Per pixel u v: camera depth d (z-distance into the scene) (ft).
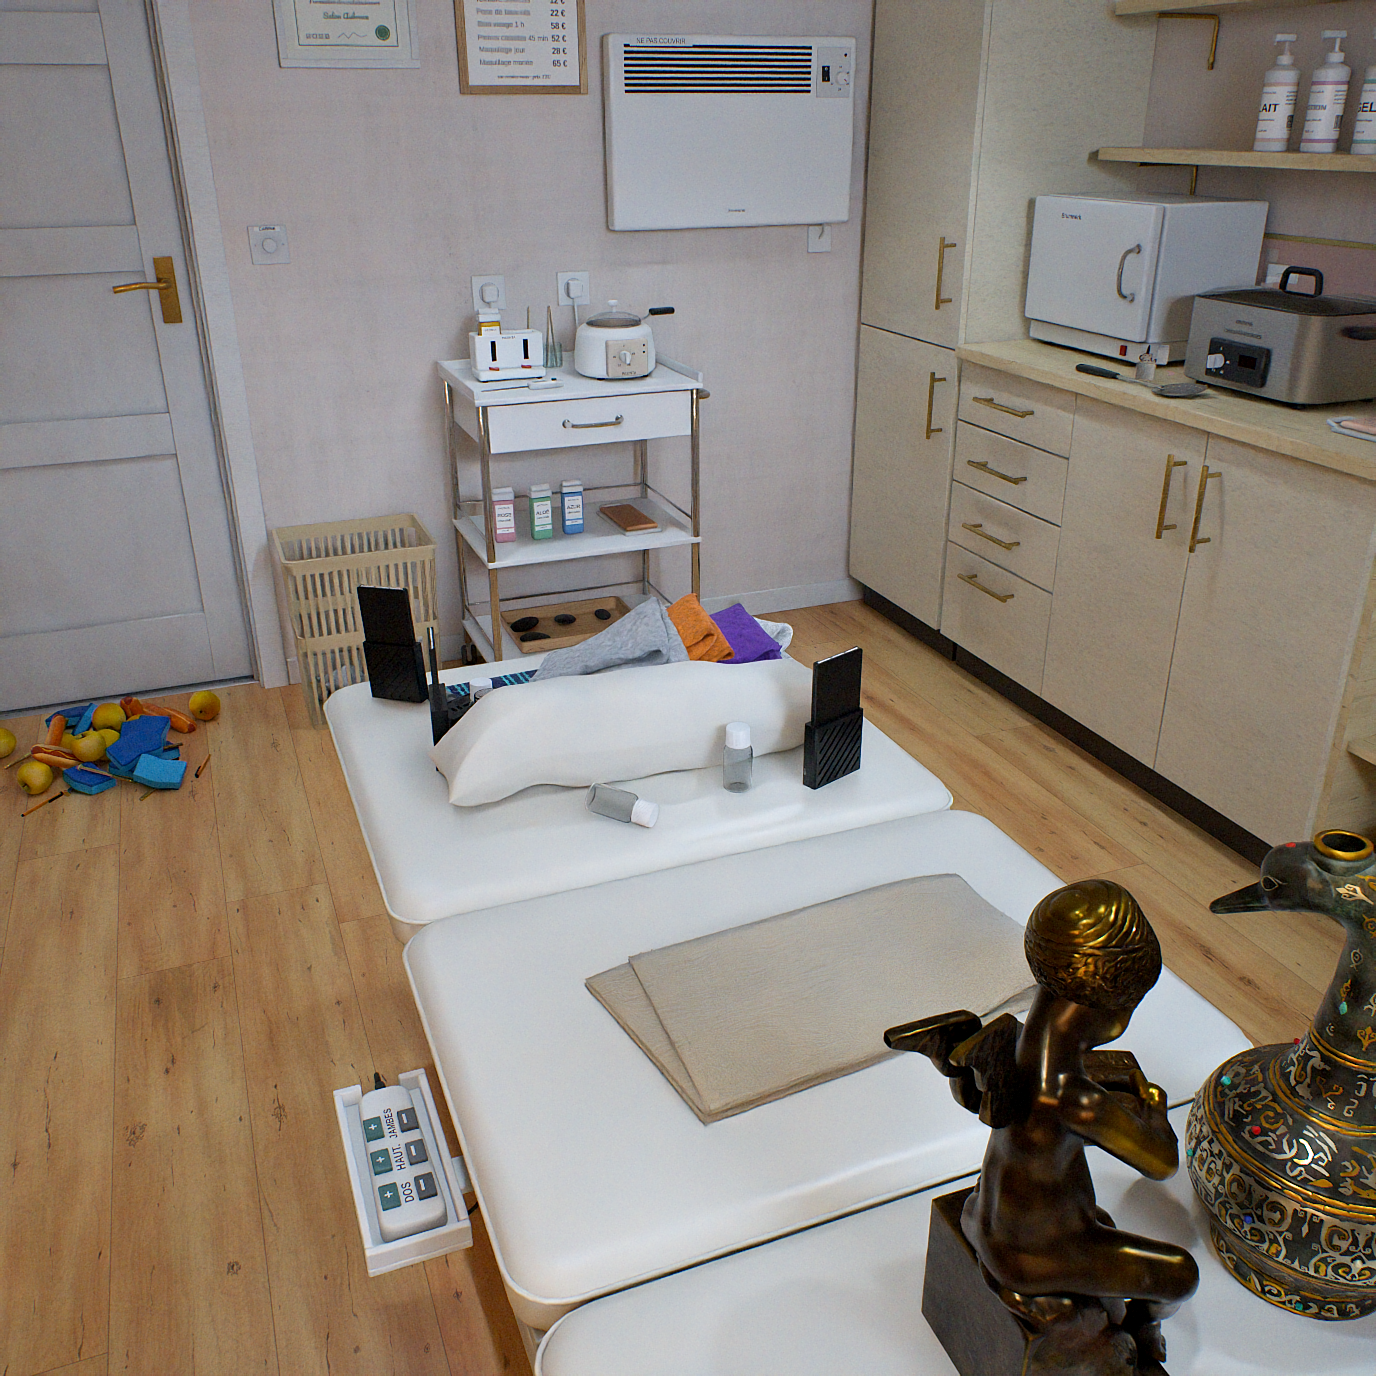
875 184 11.056
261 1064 6.667
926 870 4.583
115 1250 5.579
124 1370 5.045
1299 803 7.684
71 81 9.128
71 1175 5.975
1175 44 9.708
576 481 10.302
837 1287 2.962
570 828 4.868
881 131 10.833
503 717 4.902
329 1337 5.177
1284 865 2.683
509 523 10.184
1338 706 7.351
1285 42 8.786
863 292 11.536
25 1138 6.193
